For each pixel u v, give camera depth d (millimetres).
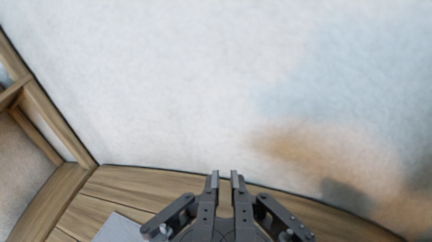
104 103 343
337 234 213
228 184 366
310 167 227
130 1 109
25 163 606
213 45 149
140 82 260
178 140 358
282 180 295
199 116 278
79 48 214
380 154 85
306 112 157
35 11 105
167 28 147
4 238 598
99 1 109
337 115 119
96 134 467
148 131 373
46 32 171
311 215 256
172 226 135
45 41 195
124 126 391
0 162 506
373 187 134
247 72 163
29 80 295
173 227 136
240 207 106
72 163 688
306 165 230
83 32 176
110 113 367
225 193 357
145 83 259
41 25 149
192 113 279
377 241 147
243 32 110
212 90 219
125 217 420
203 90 227
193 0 89
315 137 177
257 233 93
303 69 106
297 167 247
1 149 492
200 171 414
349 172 167
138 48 194
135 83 266
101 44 200
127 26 157
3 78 325
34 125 561
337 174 192
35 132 567
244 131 256
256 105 202
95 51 217
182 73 214
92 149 555
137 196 443
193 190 391
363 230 180
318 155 197
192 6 100
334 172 194
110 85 288
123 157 519
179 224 140
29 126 534
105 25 159
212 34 134
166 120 322
